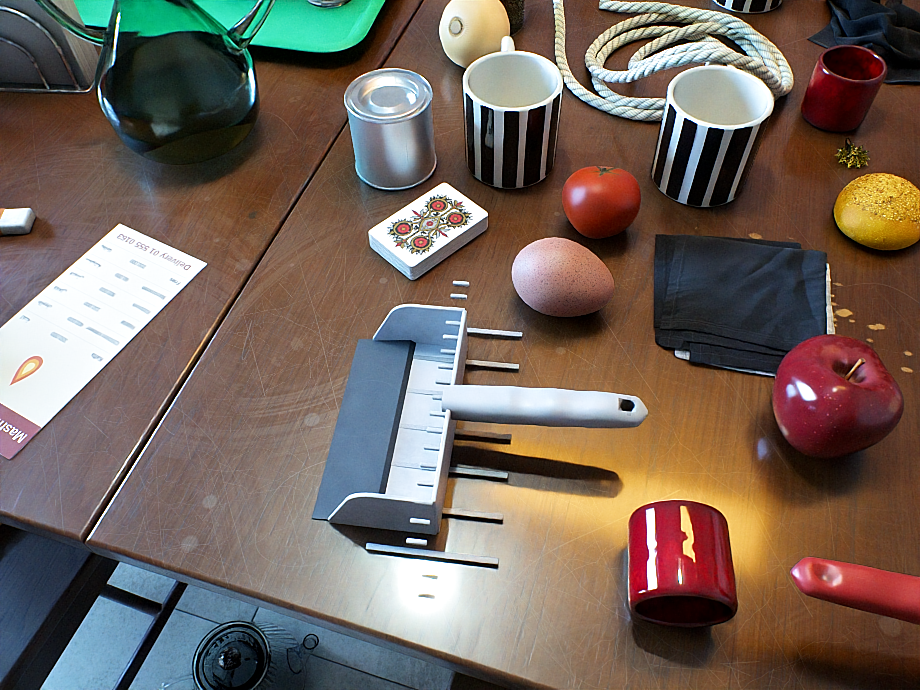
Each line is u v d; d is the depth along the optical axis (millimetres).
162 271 643
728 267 613
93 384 578
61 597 793
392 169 676
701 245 629
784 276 605
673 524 440
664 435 540
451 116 757
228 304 623
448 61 812
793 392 494
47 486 529
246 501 518
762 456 529
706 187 653
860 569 405
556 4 854
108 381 580
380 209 682
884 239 622
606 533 499
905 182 635
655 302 609
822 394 478
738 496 512
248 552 497
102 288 634
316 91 787
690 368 573
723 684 443
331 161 722
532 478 523
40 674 803
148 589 1258
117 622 1228
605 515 506
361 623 469
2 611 785
